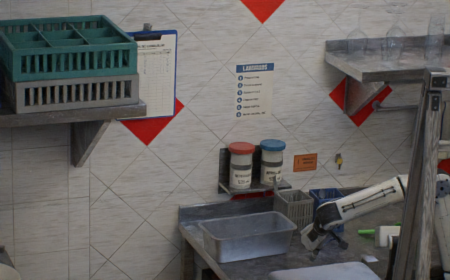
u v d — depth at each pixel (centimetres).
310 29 429.2
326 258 407.6
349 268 241.0
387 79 412.6
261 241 403.2
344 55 428.4
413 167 341.2
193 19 410.8
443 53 438.5
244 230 416.1
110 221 424.5
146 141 419.5
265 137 437.0
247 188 429.7
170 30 407.6
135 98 367.1
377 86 420.7
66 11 392.7
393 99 452.6
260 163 439.2
